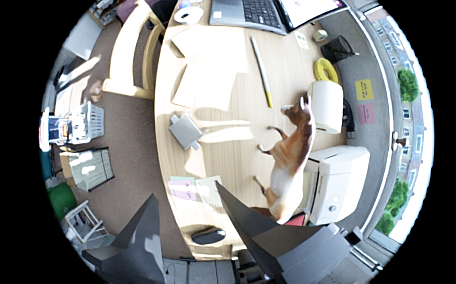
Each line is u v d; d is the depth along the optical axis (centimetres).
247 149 25.6
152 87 32.5
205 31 20.5
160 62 20.4
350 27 16.8
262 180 26.9
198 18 19.9
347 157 18.7
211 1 20.0
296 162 13.4
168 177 23.0
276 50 24.9
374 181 20.8
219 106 23.8
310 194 23.4
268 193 17.4
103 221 73.3
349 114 27.5
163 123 22.0
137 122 83.6
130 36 17.3
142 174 87.6
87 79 57.5
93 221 65.4
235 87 24.0
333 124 19.0
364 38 13.1
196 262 103.2
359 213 23.6
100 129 71.4
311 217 21.8
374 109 21.3
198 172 24.1
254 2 20.7
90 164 49.3
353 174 16.5
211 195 25.0
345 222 29.1
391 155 16.8
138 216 5.0
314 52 27.1
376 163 21.1
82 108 47.5
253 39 22.8
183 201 23.8
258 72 24.6
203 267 96.1
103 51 58.6
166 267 79.5
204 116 23.5
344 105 27.8
